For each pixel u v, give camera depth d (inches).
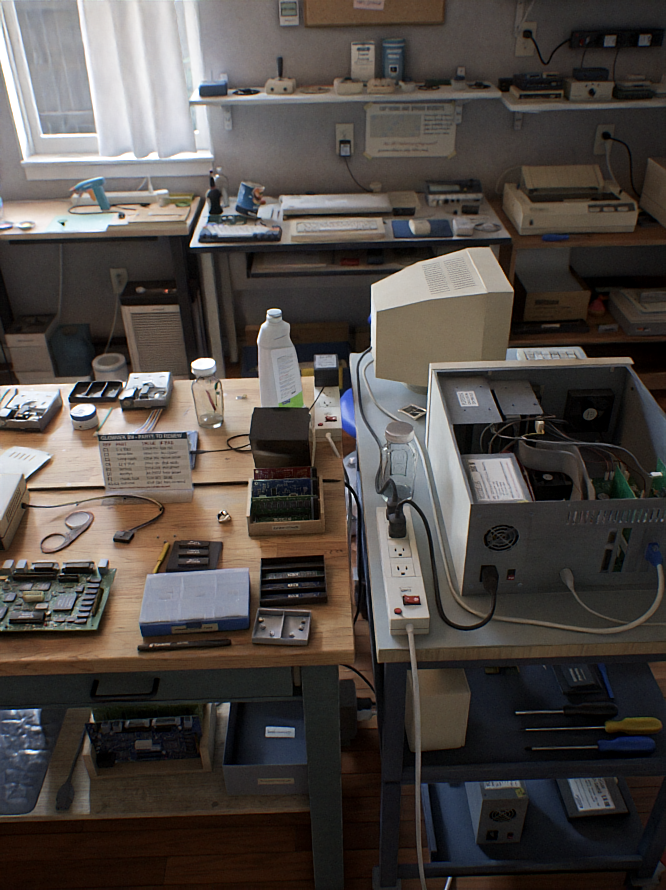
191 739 60.31
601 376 55.89
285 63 115.42
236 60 115.04
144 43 109.23
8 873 64.27
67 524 54.98
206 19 111.95
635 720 53.11
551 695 56.25
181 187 125.19
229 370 137.09
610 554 45.16
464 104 119.24
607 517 43.15
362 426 62.30
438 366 55.65
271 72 116.06
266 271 109.19
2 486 54.77
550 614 44.92
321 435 63.06
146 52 109.71
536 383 56.09
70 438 64.59
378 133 121.12
